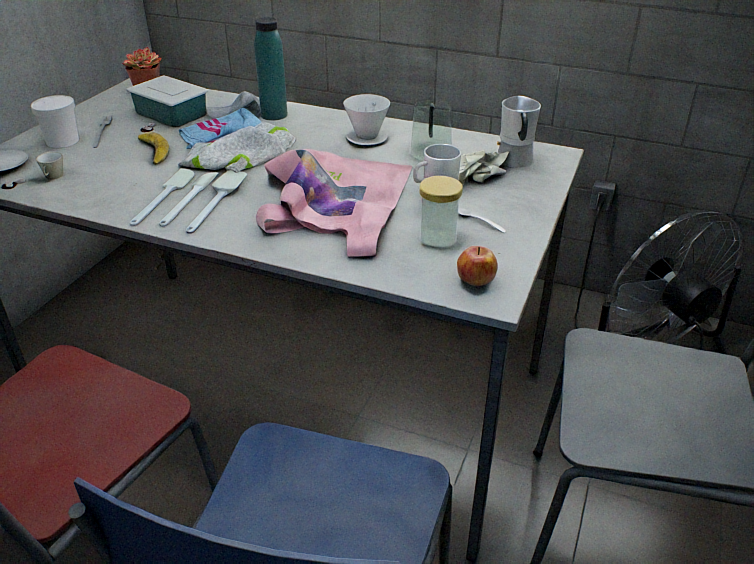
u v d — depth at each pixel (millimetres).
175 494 1813
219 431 1989
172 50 2660
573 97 2187
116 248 2759
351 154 1741
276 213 1443
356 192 1559
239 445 1356
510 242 1414
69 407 1435
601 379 1508
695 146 2127
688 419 1413
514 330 1214
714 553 1674
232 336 2327
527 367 2209
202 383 2147
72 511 869
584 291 2536
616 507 1783
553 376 2176
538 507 1784
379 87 2420
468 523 1746
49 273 2455
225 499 1254
